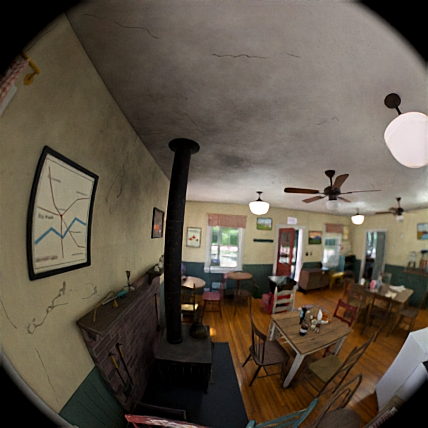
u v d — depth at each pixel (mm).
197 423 439
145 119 836
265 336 1015
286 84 500
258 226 4104
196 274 3884
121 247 994
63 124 302
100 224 727
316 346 886
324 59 267
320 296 3402
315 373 717
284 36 226
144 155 1250
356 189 1715
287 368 1189
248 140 1117
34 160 216
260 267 4050
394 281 2136
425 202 1009
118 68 358
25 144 151
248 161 1514
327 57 249
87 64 231
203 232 3969
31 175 219
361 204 2478
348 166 1158
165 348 984
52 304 289
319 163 1279
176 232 1155
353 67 222
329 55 233
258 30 226
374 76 187
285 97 595
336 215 4418
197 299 3513
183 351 987
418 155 185
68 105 279
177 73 483
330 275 3831
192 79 533
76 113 348
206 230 3980
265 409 595
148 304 1388
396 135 257
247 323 2486
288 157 1301
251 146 1206
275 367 1254
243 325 2418
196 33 258
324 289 3781
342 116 578
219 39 293
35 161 223
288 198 2956
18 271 157
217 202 4050
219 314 2835
